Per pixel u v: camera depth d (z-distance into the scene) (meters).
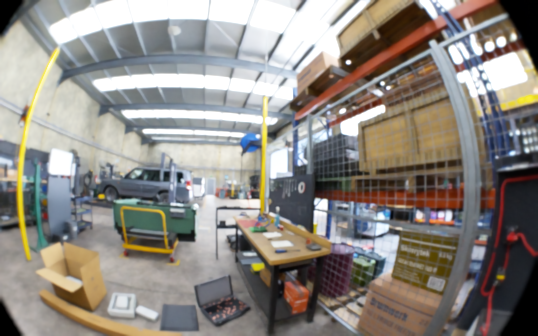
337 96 2.246
